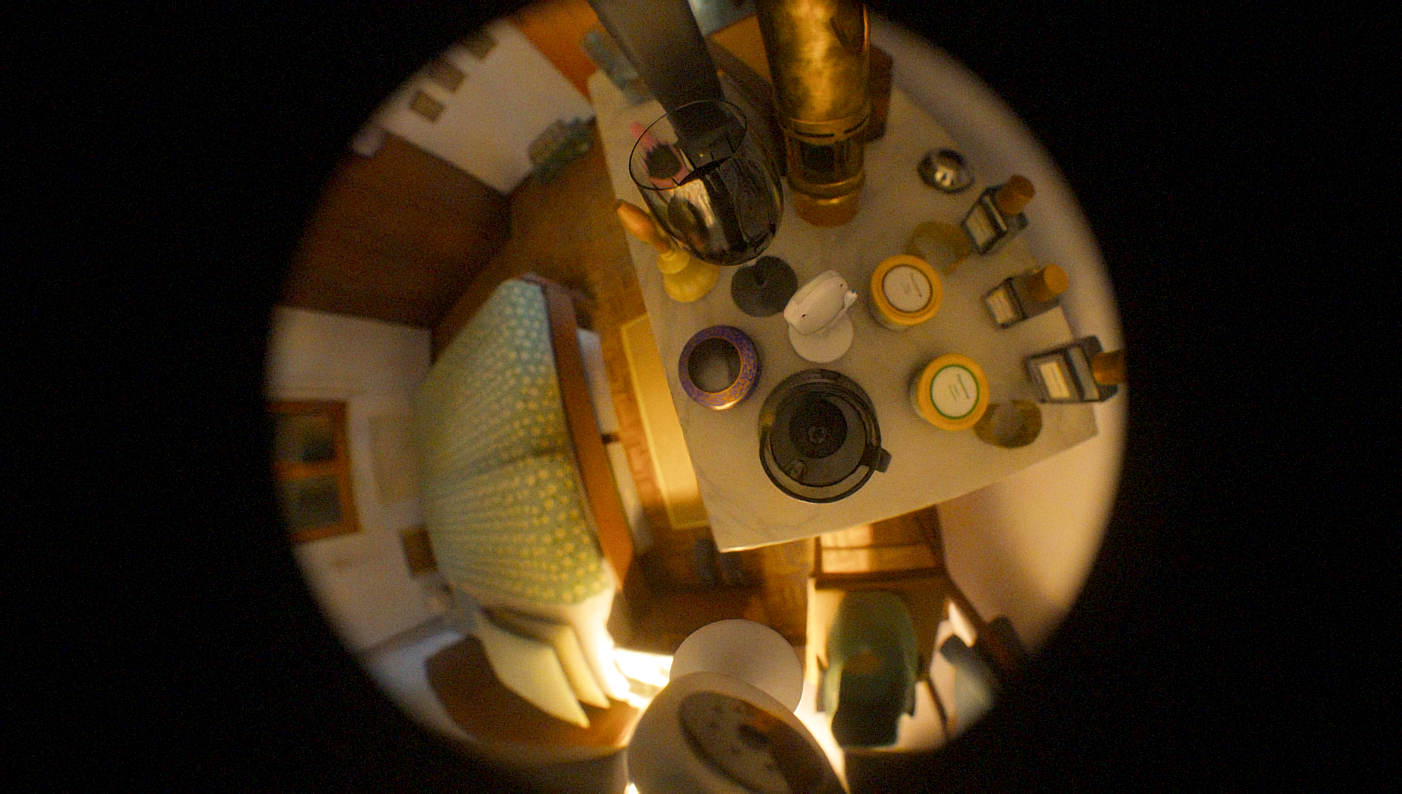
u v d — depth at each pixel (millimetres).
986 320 219
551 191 1857
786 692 98
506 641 798
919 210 244
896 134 245
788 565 1107
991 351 217
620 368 1478
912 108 231
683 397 360
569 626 886
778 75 129
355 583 1282
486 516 1030
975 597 540
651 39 105
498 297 1053
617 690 807
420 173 1250
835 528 282
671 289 356
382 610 1372
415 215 1342
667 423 1351
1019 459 200
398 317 2149
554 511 894
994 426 215
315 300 1354
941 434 240
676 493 1325
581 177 1716
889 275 222
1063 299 180
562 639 814
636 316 1447
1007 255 203
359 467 1653
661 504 1363
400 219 1298
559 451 997
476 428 1100
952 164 220
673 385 366
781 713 65
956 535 668
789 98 144
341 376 1660
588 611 877
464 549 1162
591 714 741
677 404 363
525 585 911
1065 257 158
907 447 255
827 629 619
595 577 903
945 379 202
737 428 331
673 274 316
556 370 1164
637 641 850
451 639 1406
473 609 1248
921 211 243
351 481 1593
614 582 1042
